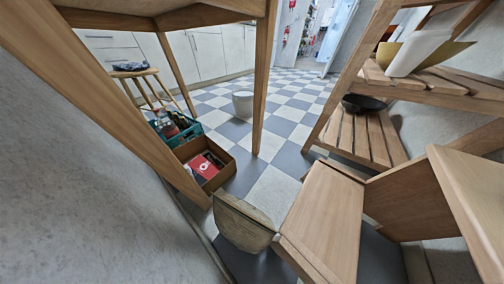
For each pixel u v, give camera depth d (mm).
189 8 435
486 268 115
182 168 269
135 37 1052
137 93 1227
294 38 2908
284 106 1313
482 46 494
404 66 368
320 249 259
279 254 351
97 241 110
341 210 320
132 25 577
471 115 410
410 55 349
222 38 1725
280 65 3476
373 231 437
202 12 409
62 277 76
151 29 634
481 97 280
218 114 1170
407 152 575
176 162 248
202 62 1640
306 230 286
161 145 205
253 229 250
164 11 505
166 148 215
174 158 239
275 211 491
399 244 409
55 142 159
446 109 502
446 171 193
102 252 107
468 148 333
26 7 82
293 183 589
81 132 241
